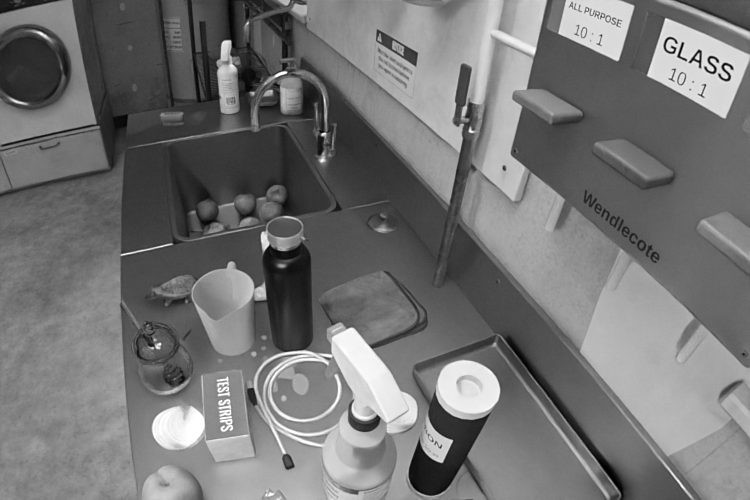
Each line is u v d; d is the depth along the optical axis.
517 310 0.748
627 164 0.320
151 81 3.202
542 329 0.696
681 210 0.324
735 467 0.409
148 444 0.597
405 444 0.646
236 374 0.635
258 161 1.472
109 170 2.798
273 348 0.763
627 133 0.358
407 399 0.701
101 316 1.860
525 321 0.733
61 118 2.425
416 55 0.864
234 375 0.633
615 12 0.333
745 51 0.242
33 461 1.294
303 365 0.742
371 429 0.446
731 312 0.295
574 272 0.629
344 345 0.411
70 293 1.939
